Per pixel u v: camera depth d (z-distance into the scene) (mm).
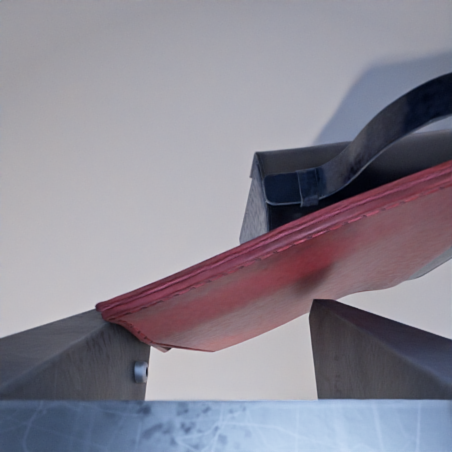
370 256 116
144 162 430
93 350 81
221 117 442
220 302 99
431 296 455
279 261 91
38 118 422
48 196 418
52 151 421
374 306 448
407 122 221
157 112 435
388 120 227
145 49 437
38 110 422
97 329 84
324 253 95
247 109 445
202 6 446
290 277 100
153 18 440
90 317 98
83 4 433
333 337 112
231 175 439
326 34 459
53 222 417
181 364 422
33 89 423
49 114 423
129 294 84
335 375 109
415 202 82
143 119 433
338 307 120
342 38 460
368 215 80
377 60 463
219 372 426
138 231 426
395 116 225
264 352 432
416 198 79
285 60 452
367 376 84
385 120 229
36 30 427
